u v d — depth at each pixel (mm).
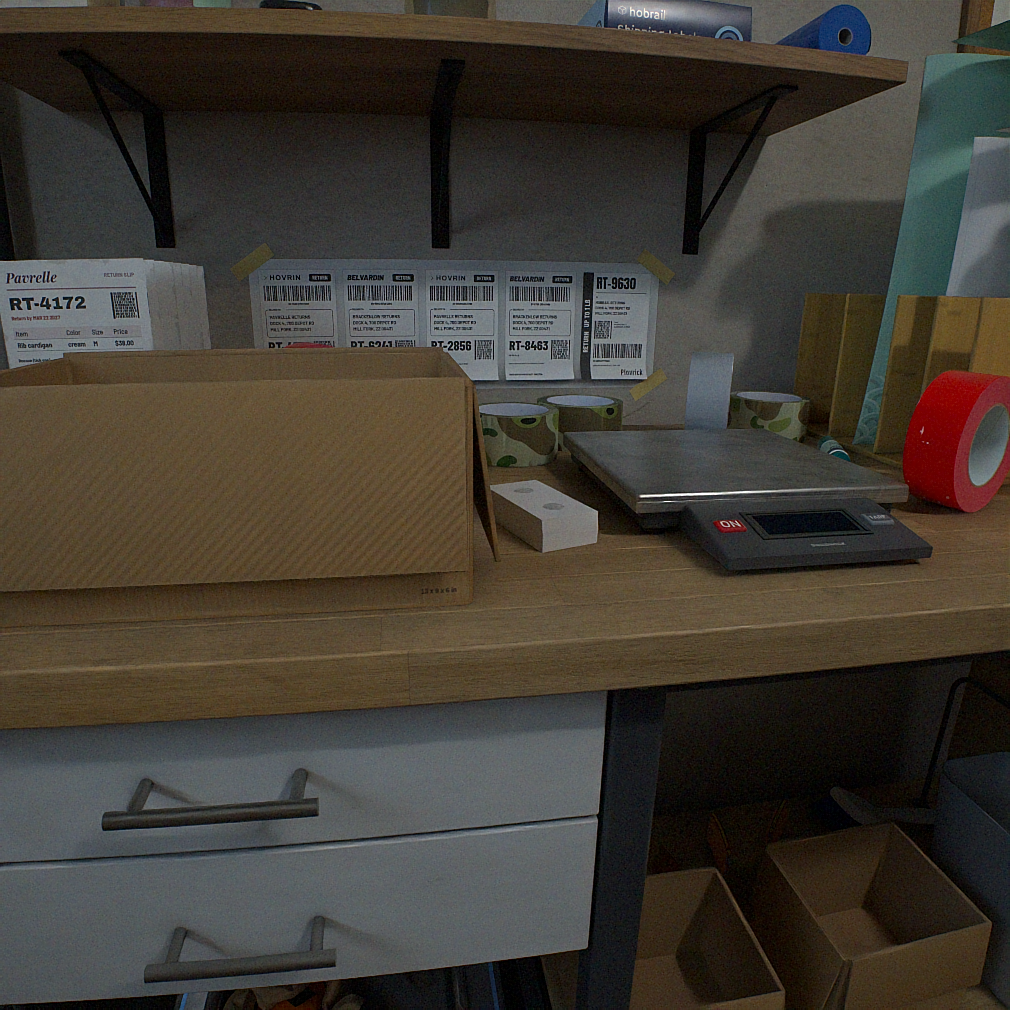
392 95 769
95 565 368
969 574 478
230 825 426
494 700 427
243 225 871
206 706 365
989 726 1135
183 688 359
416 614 416
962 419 567
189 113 821
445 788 442
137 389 357
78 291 613
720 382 795
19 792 397
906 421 810
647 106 803
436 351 598
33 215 827
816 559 475
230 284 890
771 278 999
